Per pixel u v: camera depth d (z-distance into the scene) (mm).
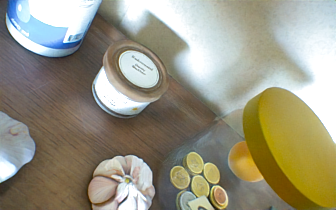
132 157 240
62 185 223
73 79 278
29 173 214
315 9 276
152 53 288
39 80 257
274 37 307
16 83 243
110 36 340
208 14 317
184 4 319
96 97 277
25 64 257
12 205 198
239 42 325
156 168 283
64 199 219
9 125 183
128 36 375
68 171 231
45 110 246
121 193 216
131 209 217
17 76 247
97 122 270
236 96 376
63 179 226
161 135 309
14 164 181
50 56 272
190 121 348
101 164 231
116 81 242
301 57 311
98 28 335
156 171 281
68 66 283
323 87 325
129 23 362
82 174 237
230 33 322
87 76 290
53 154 231
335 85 318
